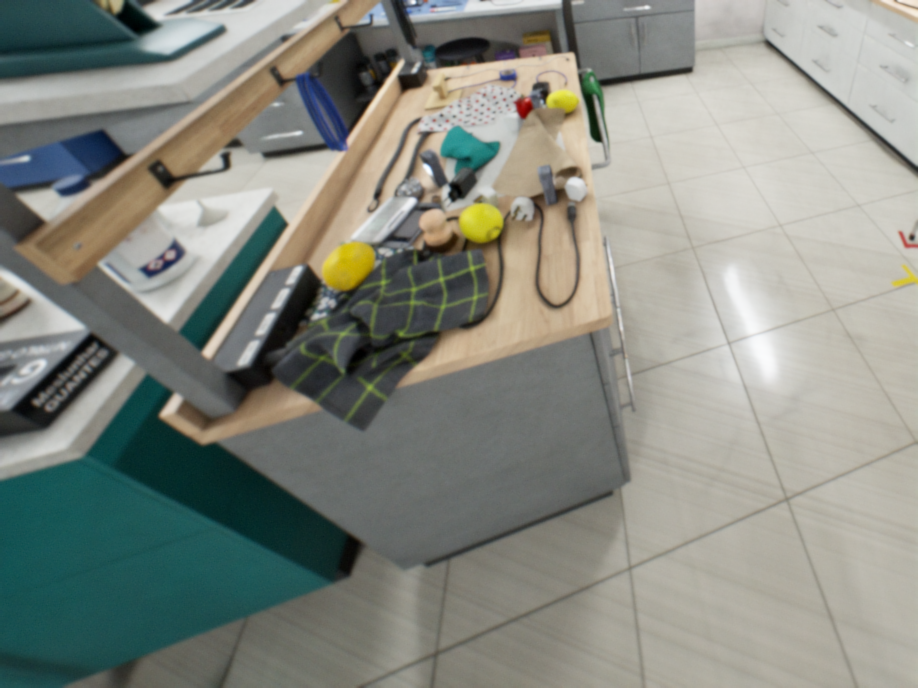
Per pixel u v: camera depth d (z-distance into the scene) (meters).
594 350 0.788
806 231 1.989
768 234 1.975
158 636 0.877
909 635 0.968
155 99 0.372
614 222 2.043
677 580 1.042
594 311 0.729
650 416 1.344
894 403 1.372
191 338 0.753
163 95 0.372
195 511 0.713
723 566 1.062
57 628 0.762
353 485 0.768
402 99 1.352
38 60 0.377
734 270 1.807
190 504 0.707
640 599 1.016
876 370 1.459
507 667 0.932
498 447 0.850
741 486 1.195
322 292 0.758
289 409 0.608
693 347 1.530
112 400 0.624
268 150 2.414
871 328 1.586
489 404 0.765
